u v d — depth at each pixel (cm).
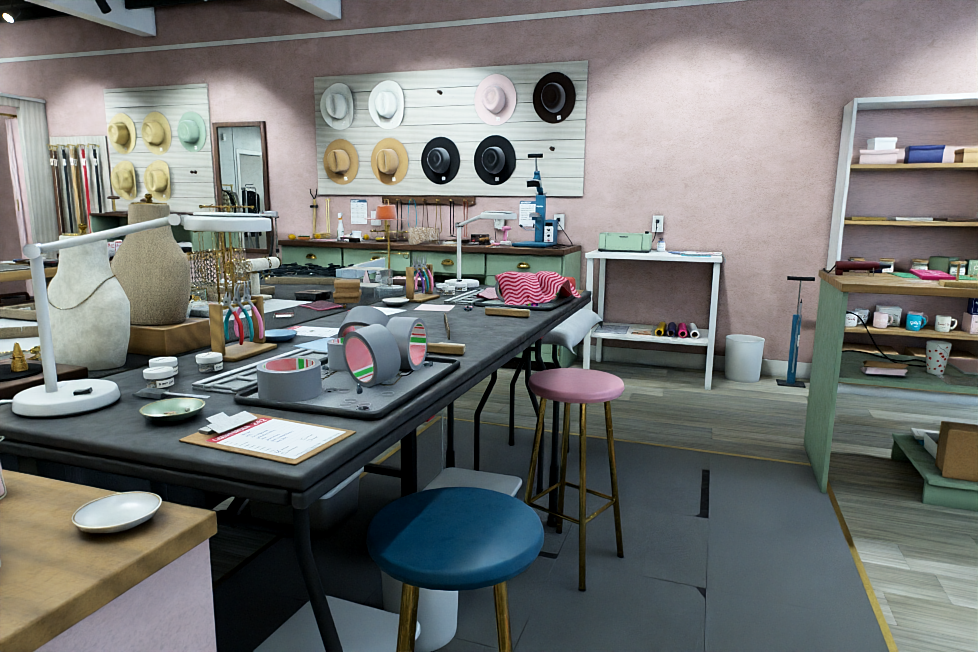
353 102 543.9
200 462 79.2
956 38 403.7
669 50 458.5
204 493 245.0
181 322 136.3
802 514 258.1
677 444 332.4
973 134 408.0
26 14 606.1
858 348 428.8
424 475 290.4
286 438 85.4
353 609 159.6
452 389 116.7
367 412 93.7
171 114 607.7
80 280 118.8
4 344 141.1
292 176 578.3
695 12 449.0
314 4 501.1
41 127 657.6
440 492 126.8
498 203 519.2
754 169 453.4
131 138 627.4
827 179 439.7
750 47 441.5
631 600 200.0
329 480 79.8
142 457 82.3
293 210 584.0
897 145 422.1
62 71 644.8
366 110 541.3
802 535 241.4
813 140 438.5
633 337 446.2
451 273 480.8
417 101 525.0
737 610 195.8
